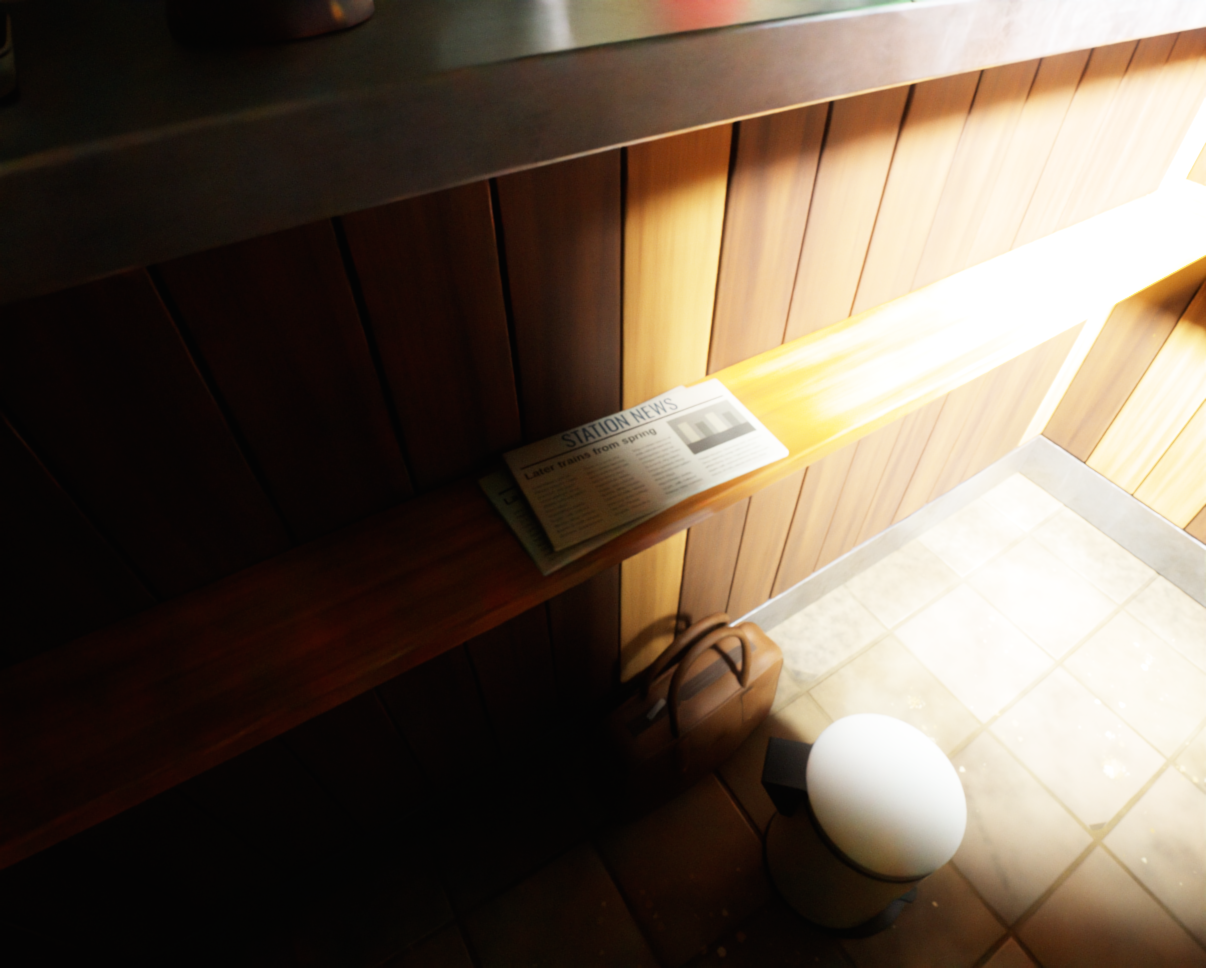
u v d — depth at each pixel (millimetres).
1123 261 773
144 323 338
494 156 247
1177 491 1133
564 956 812
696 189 481
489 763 873
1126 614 1152
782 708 1044
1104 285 733
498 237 423
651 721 821
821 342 653
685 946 819
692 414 560
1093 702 1038
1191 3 438
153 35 273
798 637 1133
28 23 305
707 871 881
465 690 728
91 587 409
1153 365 1096
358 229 369
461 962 808
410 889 865
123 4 328
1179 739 990
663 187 464
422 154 232
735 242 533
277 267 358
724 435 541
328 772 682
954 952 806
